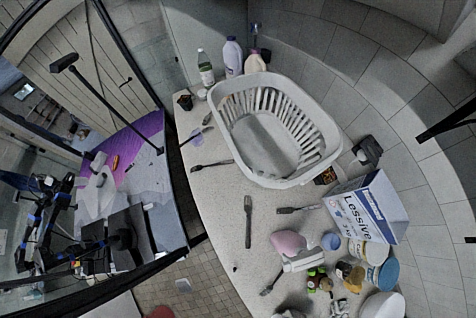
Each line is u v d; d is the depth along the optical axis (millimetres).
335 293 245
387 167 251
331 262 308
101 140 1683
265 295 264
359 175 371
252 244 359
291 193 437
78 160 932
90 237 384
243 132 555
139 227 480
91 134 1795
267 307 247
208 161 496
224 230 381
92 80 495
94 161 656
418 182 159
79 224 432
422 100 111
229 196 435
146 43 633
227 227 386
